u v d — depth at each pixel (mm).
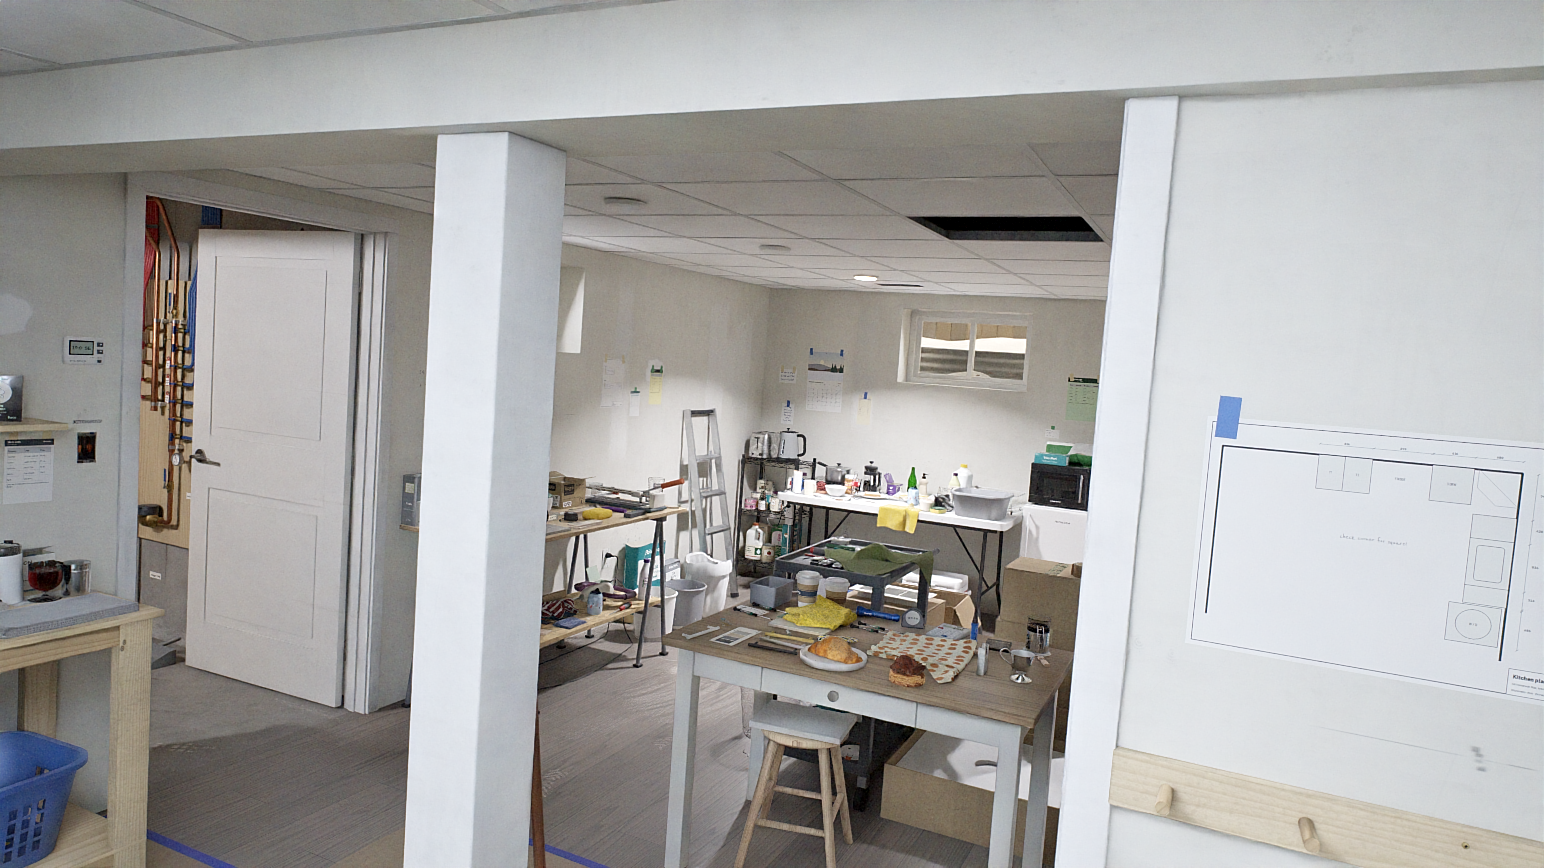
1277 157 1122
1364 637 1097
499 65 1556
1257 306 1136
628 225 4087
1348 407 1099
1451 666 1062
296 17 1621
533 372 1730
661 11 1421
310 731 3884
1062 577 3862
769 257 4995
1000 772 2575
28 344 2841
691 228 4039
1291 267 1119
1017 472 6438
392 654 4212
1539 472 1023
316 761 3621
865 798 3537
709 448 6593
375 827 3172
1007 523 5790
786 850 3210
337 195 3746
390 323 4018
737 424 6931
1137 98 1174
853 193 2917
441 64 1609
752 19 1357
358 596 4080
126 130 1986
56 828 2629
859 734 3773
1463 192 1046
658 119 1464
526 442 1731
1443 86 1051
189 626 4475
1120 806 1201
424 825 1745
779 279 6360
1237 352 1147
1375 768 1097
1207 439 1162
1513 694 1038
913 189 2794
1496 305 1036
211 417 4379
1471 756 1057
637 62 1442
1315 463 1113
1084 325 6225
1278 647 1135
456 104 1598
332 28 1667
